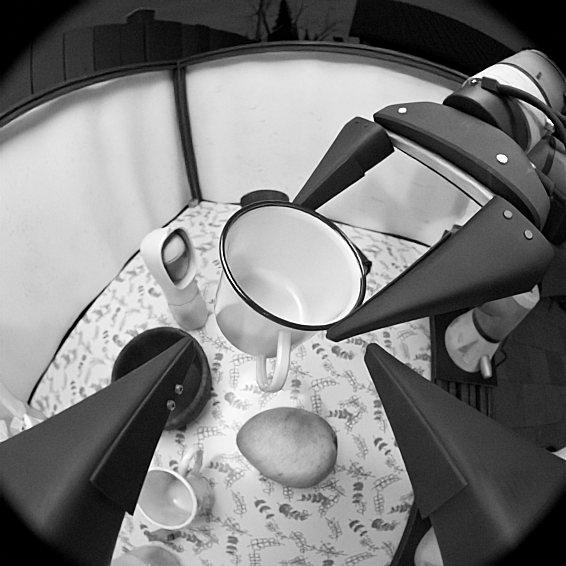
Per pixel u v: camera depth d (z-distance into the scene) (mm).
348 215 742
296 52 412
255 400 387
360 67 398
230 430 347
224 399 386
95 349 430
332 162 145
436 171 118
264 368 151
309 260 184
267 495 271
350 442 332
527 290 61
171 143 644
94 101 319
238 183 799
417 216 661
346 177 148
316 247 172
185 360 84
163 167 666
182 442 324
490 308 285
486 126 69
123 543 150
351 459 310
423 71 341
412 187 602
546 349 1211
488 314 299
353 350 455
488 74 57
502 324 275
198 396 316
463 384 344
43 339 366
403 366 75
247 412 371
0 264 223
